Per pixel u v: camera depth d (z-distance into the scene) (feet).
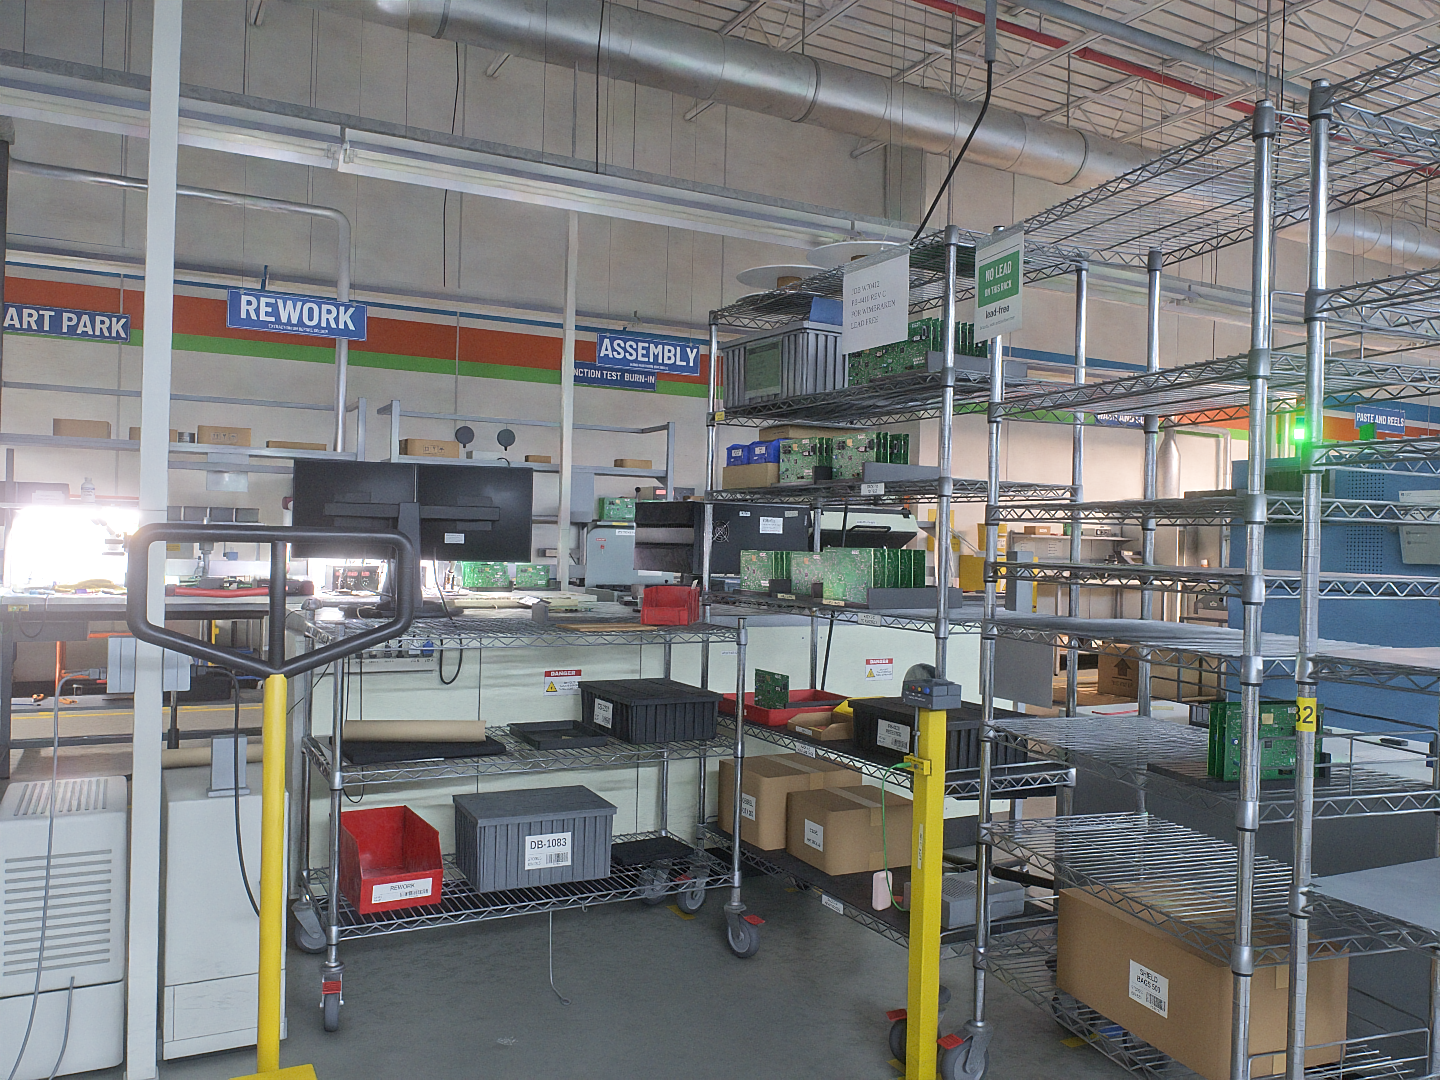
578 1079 8.140
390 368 28.980
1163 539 37.173
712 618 12.783
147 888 7.798
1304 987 5.427
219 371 27.043
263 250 27.480
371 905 9.251
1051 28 30.406
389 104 28.879
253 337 27.394
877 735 9.556
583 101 31.421
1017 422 36.459
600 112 31.669
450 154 15.237
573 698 11.886
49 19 25.233
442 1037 8.758
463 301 23.921
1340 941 8.284
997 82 29.759
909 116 24.715
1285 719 6.111
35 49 25.112
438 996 9.533
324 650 5.569
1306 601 5.436
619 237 31.997
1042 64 28.518
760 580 11.401
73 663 25.644
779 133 34.496
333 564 18.743
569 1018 9.170
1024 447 36.618
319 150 14.710
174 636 5.243
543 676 11.723
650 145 32.423
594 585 20.712
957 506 35.303
